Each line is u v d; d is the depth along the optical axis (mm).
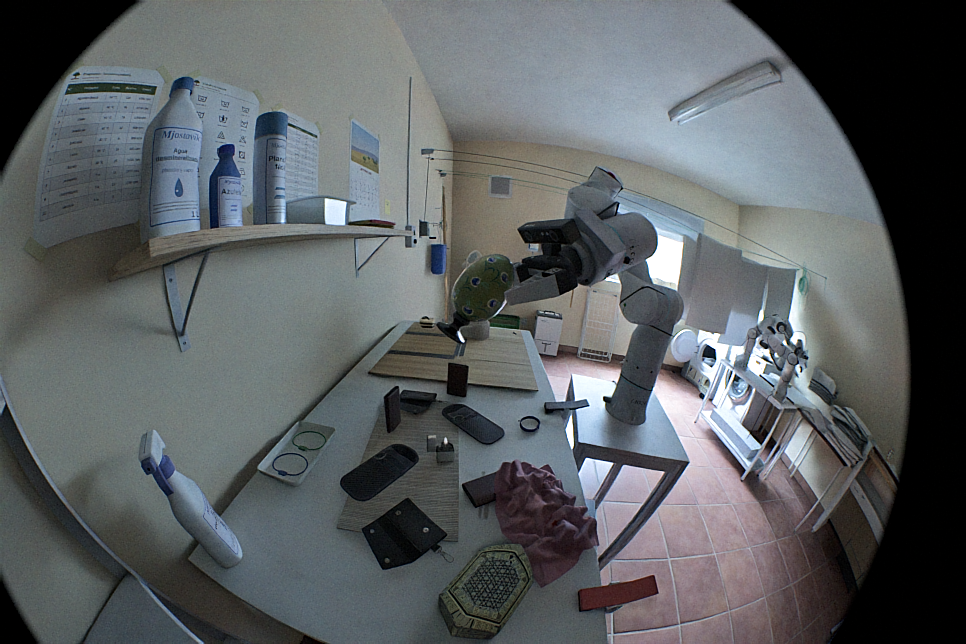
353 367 1100
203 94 188
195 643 138
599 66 738
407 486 535
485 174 2814
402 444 645
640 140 1536
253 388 560
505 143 2540
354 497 495
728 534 876
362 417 750
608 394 873
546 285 329
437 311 2912
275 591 304
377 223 721
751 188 1071
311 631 258
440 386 912
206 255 269
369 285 1151
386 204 1170
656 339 606
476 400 838
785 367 895
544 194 2724
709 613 522
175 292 318
